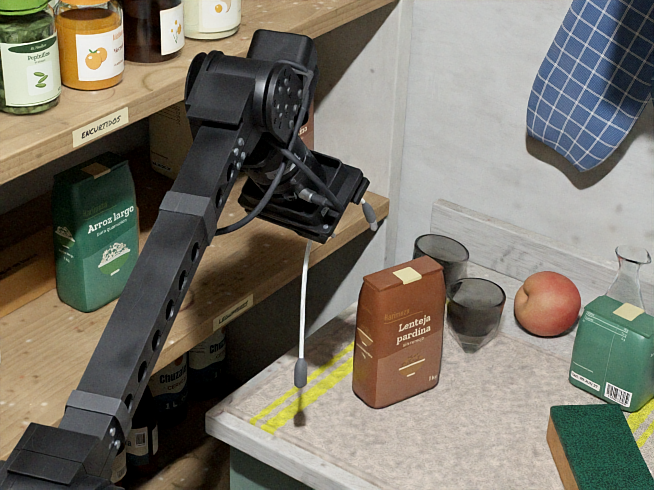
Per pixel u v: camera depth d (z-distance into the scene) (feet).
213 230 3.157
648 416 4.808
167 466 6.365
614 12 4.754
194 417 6.707
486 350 5.142
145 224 5.552
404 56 5.542
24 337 4.789
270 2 4.983
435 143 5.735
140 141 6.260
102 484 2.597
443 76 5.563
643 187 5.192
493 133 5.526
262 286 5.181
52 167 5.811
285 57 3.606
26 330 4.828
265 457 4.642
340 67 5.707
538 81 5.076
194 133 3.348
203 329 4.931
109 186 4.783
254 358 6.865
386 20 5.453
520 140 5.457
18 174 3.835
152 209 5.668
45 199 5.711
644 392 4.792
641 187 5.198
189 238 3.026
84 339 4.792
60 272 4.907
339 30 5.626
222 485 6.259
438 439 4.647
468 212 5.684
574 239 5.495
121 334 2.860
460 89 5.537
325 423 4.703
